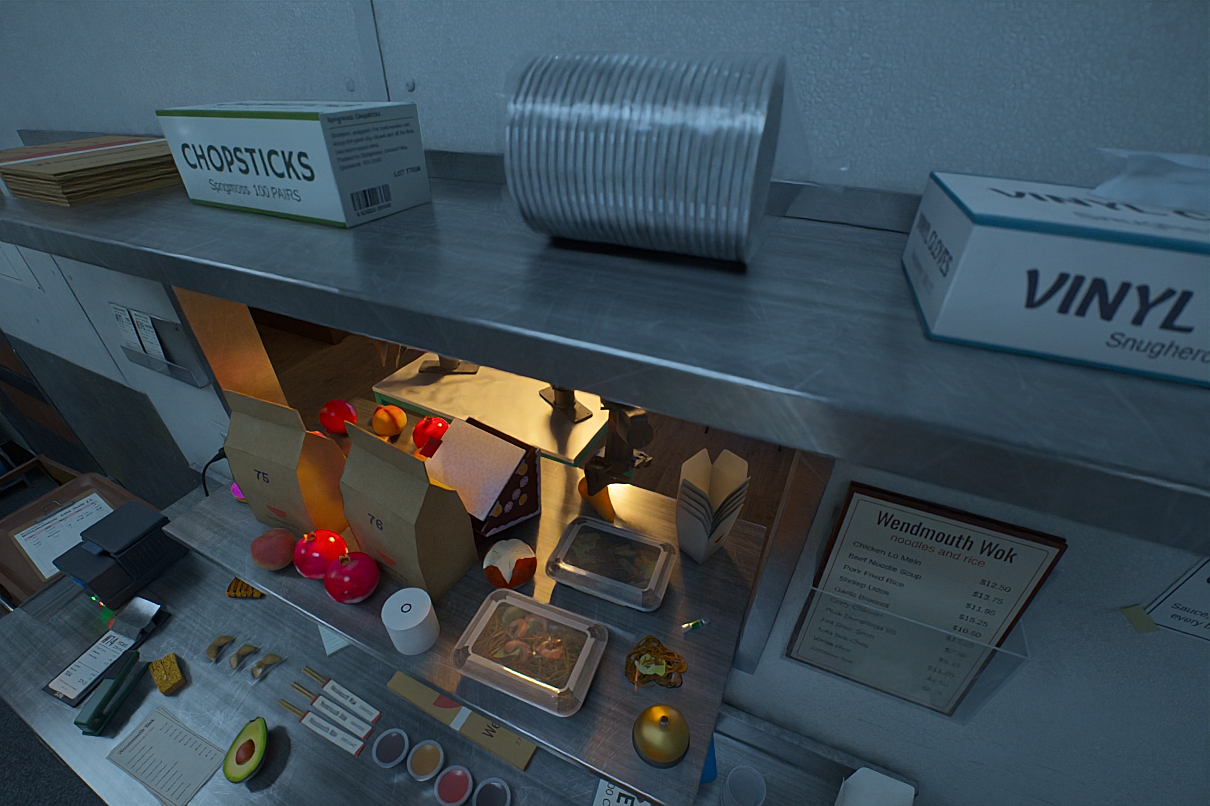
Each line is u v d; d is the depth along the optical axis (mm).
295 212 417
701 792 853
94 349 1349
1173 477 165
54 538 1356
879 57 360
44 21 719
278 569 960
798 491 597
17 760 1550
